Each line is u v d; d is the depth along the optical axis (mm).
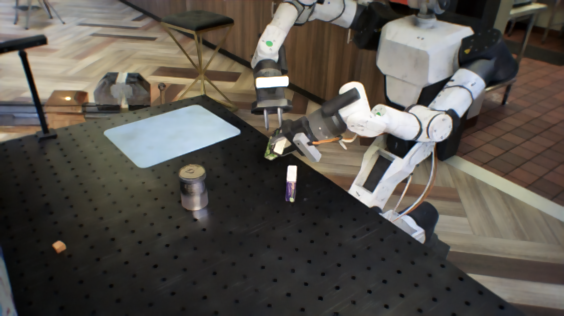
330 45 3357
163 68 4463
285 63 1303
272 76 1238
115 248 1035
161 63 4600
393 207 2492
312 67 3616
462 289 956
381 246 1070
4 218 1128
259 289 938
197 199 1154
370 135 1080
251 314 880
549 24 5638
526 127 3492
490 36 1158
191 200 1152
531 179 2804
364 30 1478
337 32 3251
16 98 3677
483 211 2486
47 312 868
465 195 2621
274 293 929
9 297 838
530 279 2032
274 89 1221
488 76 1166
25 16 6238
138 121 1630
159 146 1467
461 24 1317
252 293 928
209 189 1262
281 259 1031
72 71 4299
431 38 1244
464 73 1172
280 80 1187
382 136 1567
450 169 2882
